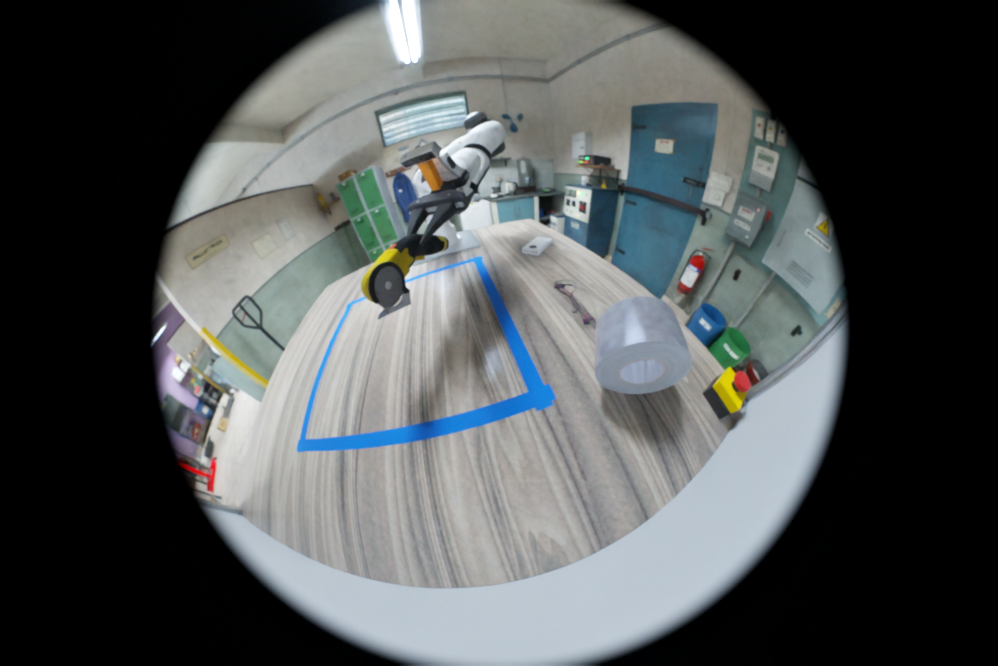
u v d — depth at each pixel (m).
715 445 0.138
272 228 0.838
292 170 0.999
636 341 0.172
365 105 0.906
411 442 0.244
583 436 0.224
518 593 0.067
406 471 0.209
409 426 0.263
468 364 0.342
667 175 0.890
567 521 0.145
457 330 0.409
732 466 0.073
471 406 0.283
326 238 1.842
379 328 0.457
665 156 0.789
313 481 0.167
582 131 1.440
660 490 0.135
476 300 0.478
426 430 0.258
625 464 0.180
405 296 0.277
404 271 0.272
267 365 0.774
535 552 0.120
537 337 0.366
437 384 0.318
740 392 0.137
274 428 0.231
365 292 0.218
